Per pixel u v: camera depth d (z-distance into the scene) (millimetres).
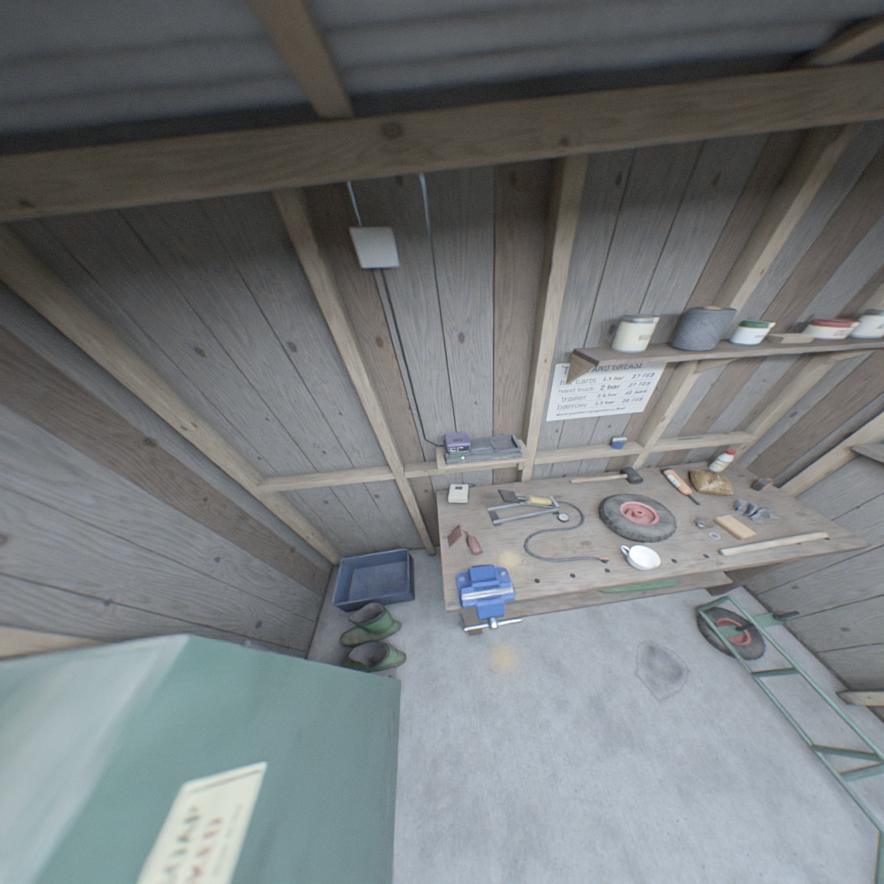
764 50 434
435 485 1362
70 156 424
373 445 1107
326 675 654
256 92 392
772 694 1119
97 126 428
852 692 1135
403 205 598
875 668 1106
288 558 1335
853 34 411
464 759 1059
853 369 1031
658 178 624
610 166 598
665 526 989
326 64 325
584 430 1216
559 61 408
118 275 618
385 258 590
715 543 1002
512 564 952
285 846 456
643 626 1433
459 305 764
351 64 354
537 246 688
